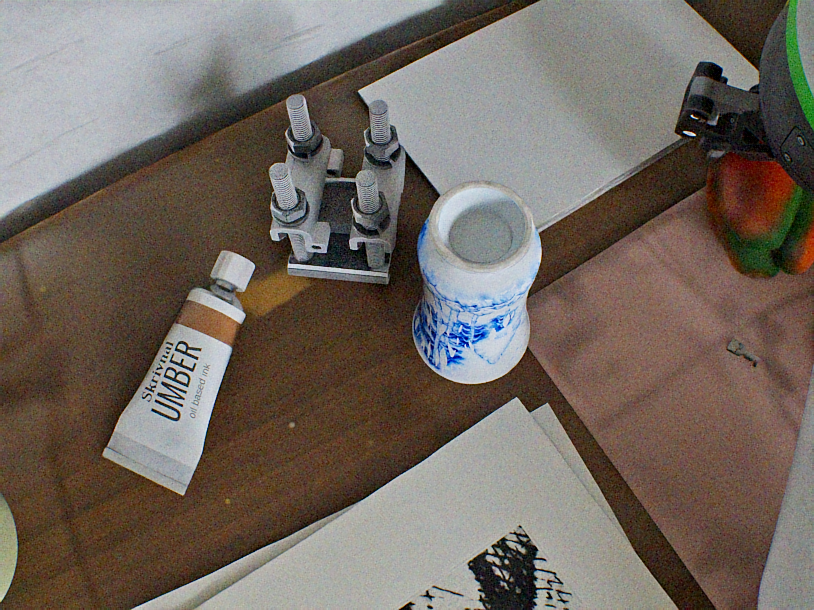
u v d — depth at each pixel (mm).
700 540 396
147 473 412
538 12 533
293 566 393
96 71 442
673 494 407
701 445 417
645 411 426
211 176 492
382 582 390
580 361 438
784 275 456
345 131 504
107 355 444
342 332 449
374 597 387
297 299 457
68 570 394
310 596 387
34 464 418
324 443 423
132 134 504
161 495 412
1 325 453
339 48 542
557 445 419
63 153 482
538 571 390
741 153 373
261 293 459
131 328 451
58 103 445
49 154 476
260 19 480
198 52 475
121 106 477
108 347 446
